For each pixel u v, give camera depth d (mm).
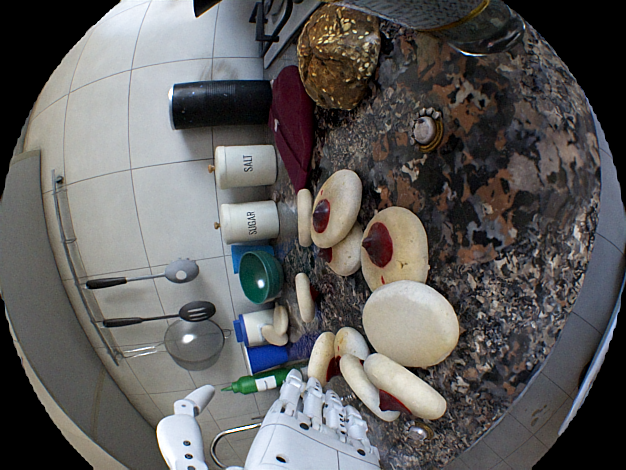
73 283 456
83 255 453
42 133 278
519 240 87
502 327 97
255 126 526
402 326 137
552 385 520
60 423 209
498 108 81
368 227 174
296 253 414
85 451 263
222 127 499
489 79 78
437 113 108
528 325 82
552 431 378
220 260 612
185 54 395
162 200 503
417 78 121
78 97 309
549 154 63
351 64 149
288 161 341
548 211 70
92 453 278
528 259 83
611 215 298
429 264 145
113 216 464
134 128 417
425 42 103
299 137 289
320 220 201
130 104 390
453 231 124
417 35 107
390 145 160
